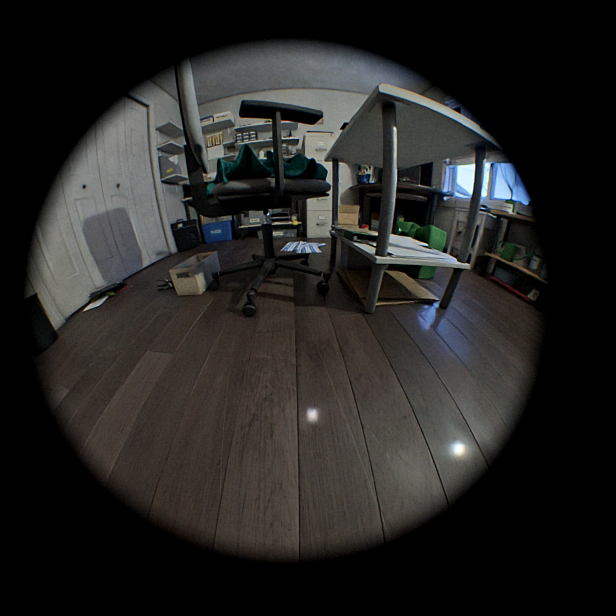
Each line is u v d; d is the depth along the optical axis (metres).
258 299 0.701
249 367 0.399
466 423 0.189
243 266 0.770
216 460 0.206
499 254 0.745
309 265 1.056
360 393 0.315
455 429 0.189
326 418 0.277
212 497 0.149
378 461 0.190
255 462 0.209
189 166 0.460
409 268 0.885
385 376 0.342
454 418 0.209
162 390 0.323
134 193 1.130
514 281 0.632
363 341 0.454
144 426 0.235
